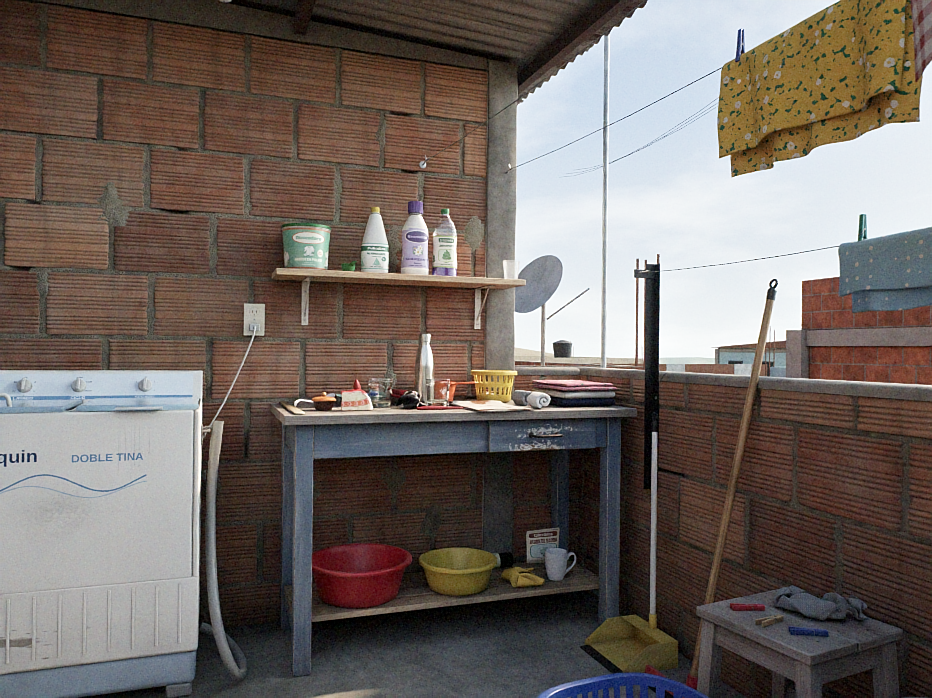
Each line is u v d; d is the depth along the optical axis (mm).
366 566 2571
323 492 2653
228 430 2536
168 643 2007
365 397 2300
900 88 1235
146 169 2450
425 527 2779
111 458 1958
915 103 1227
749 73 1576
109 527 1956
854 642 1441
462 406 2430
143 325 2443
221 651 2025
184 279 2489
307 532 2172
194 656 2045
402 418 2231
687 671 2233
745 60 1584
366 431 2241
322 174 2649
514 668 2240
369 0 2486
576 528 3008
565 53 2650
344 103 2675
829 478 1800
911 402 1592
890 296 1551
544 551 2822
